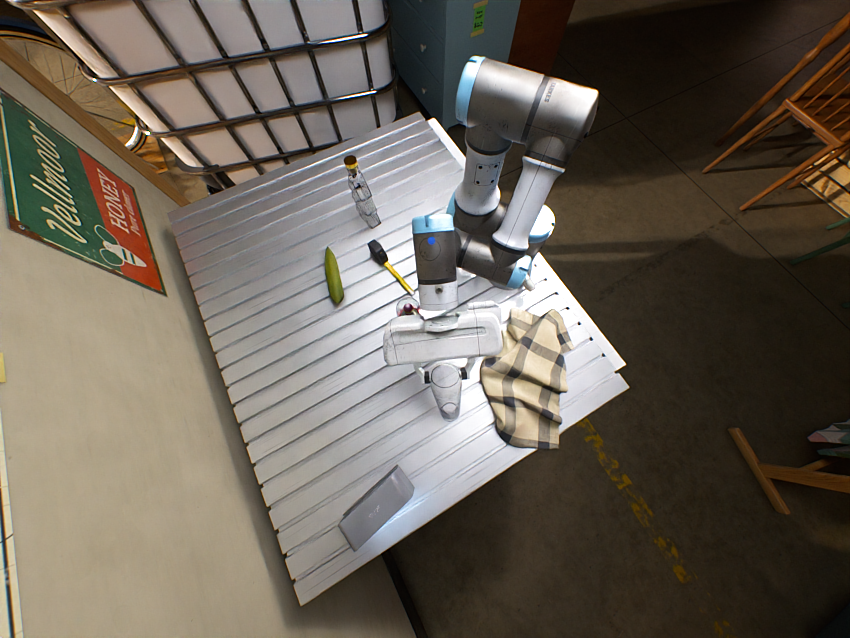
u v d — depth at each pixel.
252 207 0.801
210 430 0.627
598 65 2.203
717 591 1.194
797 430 1.392
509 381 0.647
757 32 2.343
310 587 0.537
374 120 1.487
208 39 1.037
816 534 1.259
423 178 0.837
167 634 0.378
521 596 1.184
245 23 1.028
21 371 0.374
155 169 1.854
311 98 1.308
